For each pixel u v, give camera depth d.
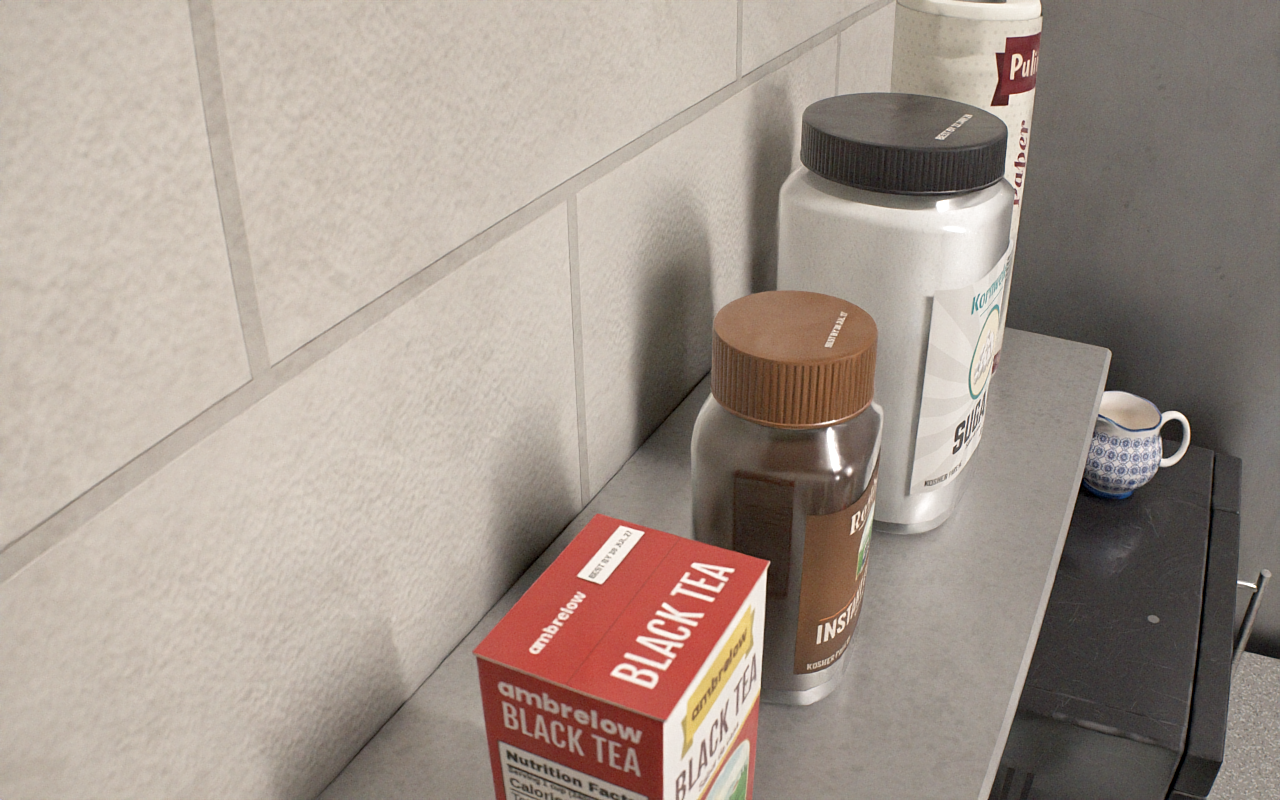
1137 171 1.084
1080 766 0.829
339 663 0.429
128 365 0.303
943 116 0.524
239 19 0.310
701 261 0.677
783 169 0.777
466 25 0.413
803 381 0.404
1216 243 1.079
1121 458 1.016
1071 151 1.106
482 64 0.428
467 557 0.502
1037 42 0.599
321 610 0.412
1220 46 0.988
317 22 0.340
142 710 0.334
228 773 0.378
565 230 0.519
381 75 0.376
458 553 0.495
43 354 0.275
